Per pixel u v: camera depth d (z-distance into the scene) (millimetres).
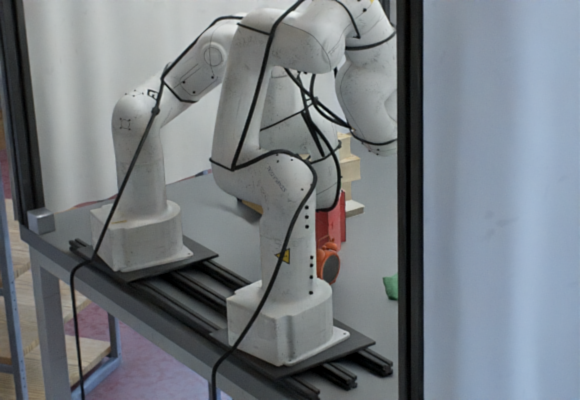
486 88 1551
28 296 3851
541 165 1649
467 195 1582
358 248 2411
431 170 1550
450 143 1549
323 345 1997
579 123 1676
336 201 2194
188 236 2489
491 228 1619
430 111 1525
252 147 1982
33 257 2582
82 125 2616
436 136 1539
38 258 2563
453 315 1628
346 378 1927
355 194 2661
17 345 3475
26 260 3531
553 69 1616
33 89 2532
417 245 1588
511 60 1557
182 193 2697
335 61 1907
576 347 1794
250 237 2475
